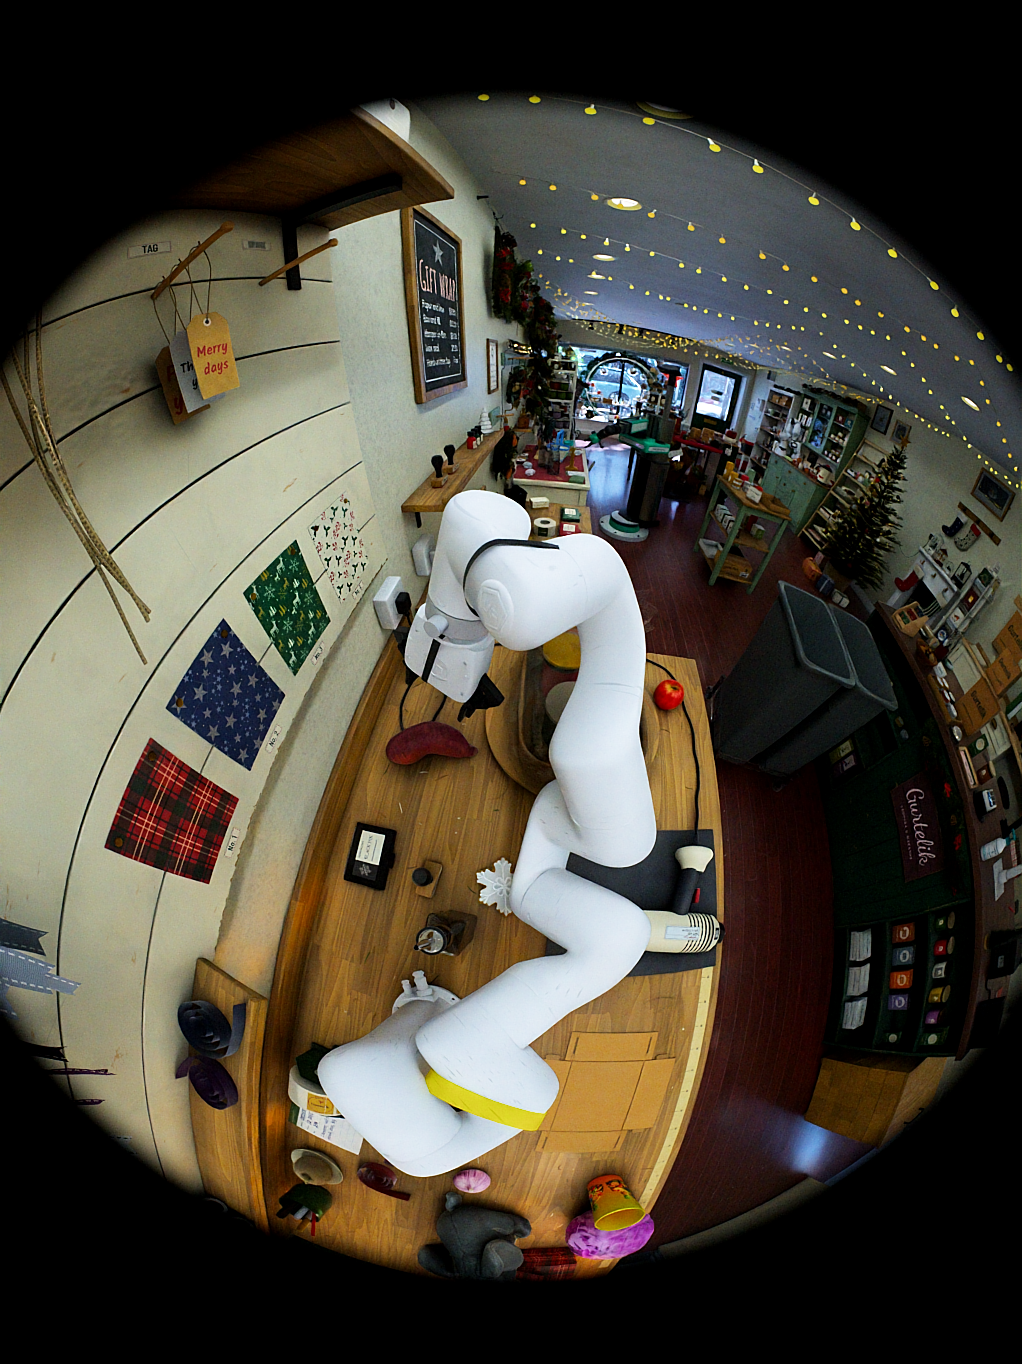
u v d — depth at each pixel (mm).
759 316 1156
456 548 248
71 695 112
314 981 382
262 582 327
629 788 273
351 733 604
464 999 247
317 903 468
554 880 346
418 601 908
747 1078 543
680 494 3460
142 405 100
